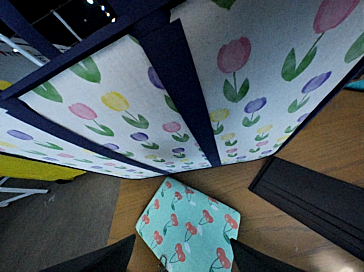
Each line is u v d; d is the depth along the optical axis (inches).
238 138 4.21
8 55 157.17
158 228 5.91
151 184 8.66
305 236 4.35
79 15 200.83
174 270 4.59
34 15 157.03
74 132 3.07
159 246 5.34
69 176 46.20
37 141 3.38
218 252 4.53
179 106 2.42
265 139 4.60
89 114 2.56
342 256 3.79
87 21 230.28
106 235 30.34
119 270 2.24
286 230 4.63
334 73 2.30
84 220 36.24
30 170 39.44
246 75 2.02
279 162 6.41
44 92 2.16
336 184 4.94
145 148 4.07
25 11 144.80
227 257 4.37
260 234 4.80
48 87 2.09
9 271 32.43
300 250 4.16
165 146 4.09
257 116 3.12
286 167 6.11
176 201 6.62
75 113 2.52
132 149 4.04
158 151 4.41
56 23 193.44
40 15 160.57
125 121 2.79
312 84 2.43
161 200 6.99
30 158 4.55
